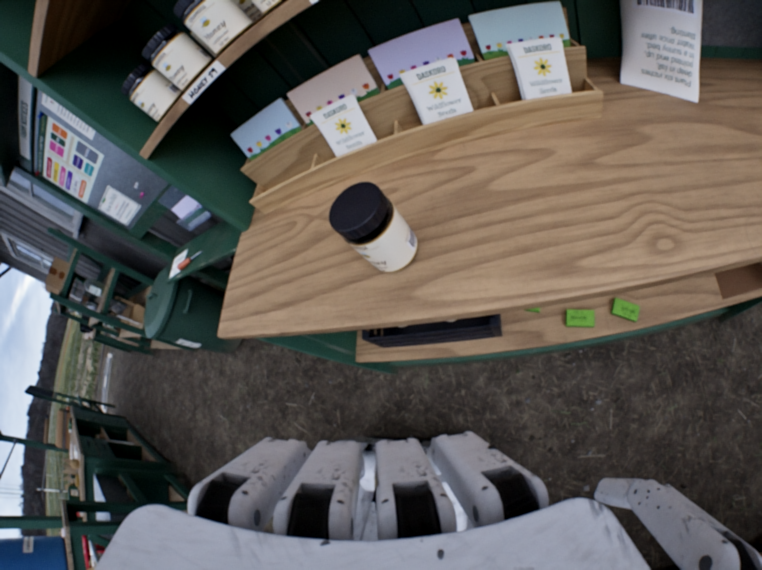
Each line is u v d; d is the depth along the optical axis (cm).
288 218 51.3
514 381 94.0
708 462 40.7
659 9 13.7
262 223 55.5
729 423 40.8
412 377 112.8
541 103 29.8
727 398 44.9
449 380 105.5
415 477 5.3
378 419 111.9
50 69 13.0
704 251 17.5
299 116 45.2
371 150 41.1
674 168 21.5
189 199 75.1
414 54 33.0
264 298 45.8
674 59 17.9
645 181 23.6
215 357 180.1
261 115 43.4
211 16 18.4
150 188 69.6
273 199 51.8
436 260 33.6
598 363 80.9
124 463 121.6
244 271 52.0
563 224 27.6
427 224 36.1
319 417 124.3
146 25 24.7
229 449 143.1
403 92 36.1
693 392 55.4
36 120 28.4
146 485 130.6
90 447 111.7
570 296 25.0
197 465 152.3
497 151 35.4
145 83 24.4
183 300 130.1
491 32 27.7
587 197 27.1
